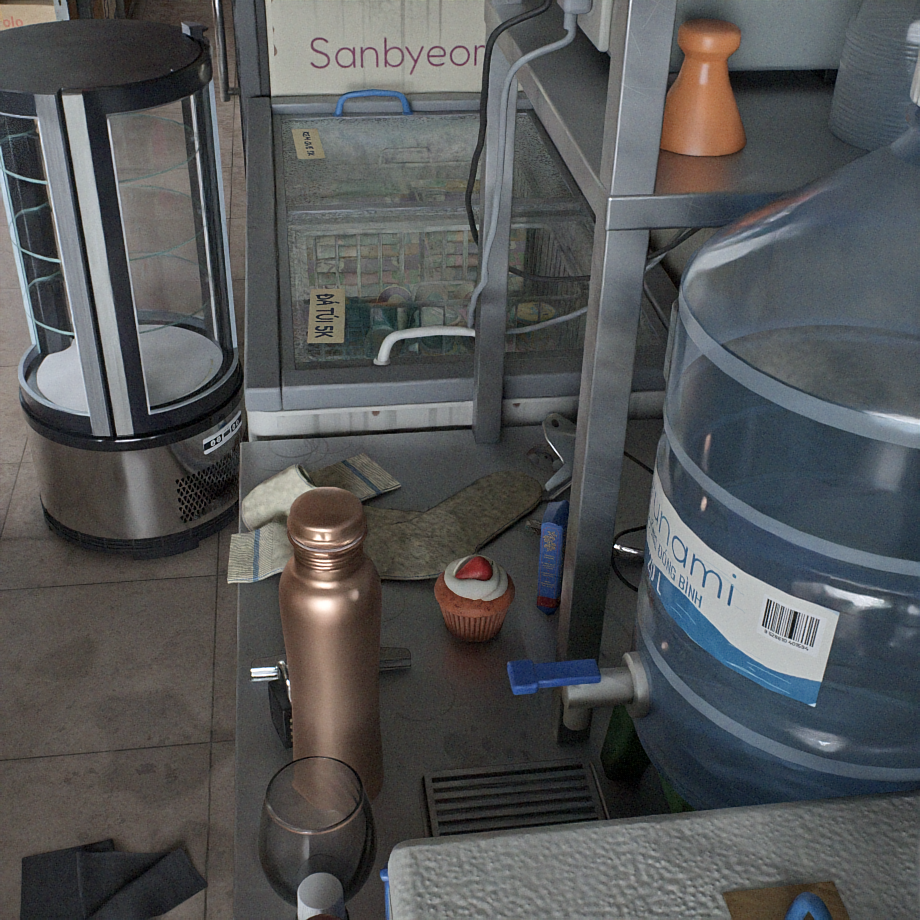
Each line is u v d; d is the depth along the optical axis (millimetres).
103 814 1972
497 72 1196
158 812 1978
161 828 1952
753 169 818
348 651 889
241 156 4392
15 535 2561
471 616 1127
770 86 968
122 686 2208
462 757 1042
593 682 801
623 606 1208
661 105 746
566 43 995
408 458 1412
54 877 1870
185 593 2422
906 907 631
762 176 808
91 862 1887
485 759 1041
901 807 685
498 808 992
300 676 911
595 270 823
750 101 936
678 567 725
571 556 951
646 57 728
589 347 853
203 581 2454
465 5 2259
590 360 852
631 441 1453
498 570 1147
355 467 1384
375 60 2292
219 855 1912
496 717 1081
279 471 1385
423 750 1047
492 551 1275
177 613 2373
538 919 620
